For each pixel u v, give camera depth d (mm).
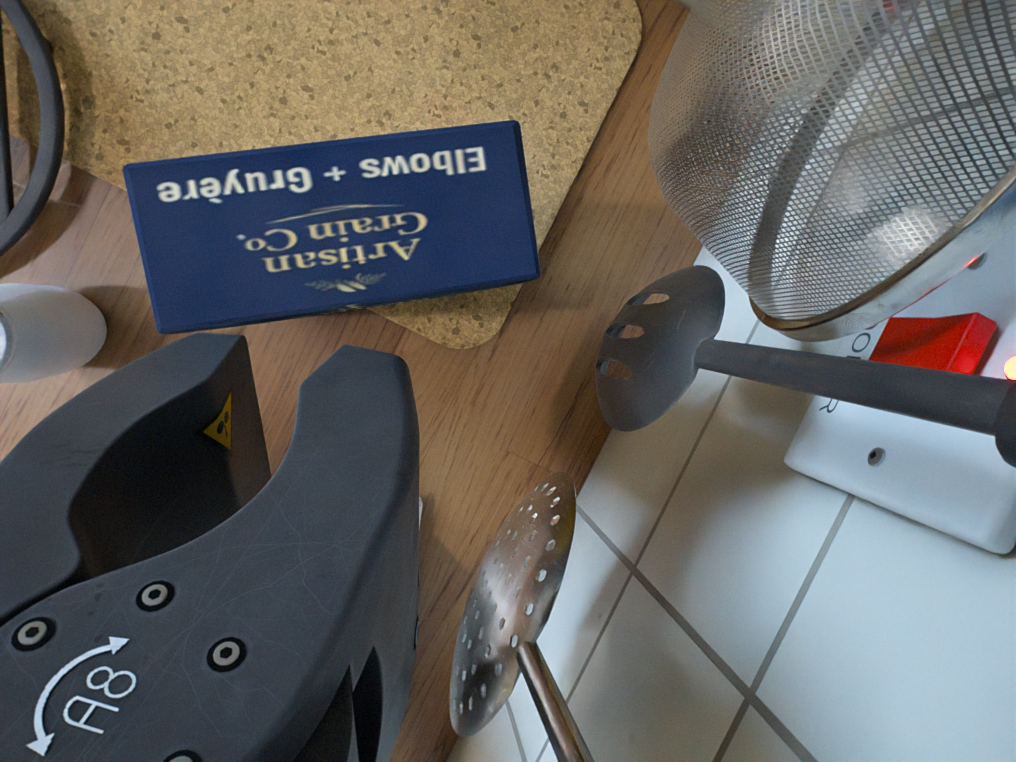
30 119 361
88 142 366
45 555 114
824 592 216
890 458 200
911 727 172
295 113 382
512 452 427
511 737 371
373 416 151
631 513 359
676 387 219
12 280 371
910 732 171
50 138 348
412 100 391
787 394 281
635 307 259
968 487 173
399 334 408
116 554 140
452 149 193
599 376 271
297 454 137
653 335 231
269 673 102
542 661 220
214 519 176
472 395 419
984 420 113
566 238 419
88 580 111
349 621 112
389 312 401
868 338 232
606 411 265
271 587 113
